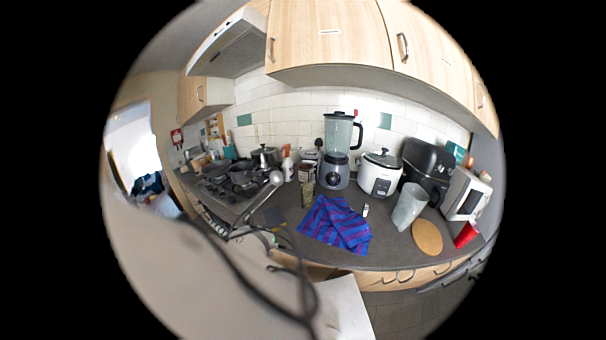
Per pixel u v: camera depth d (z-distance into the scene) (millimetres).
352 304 174
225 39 162
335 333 76
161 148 648
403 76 181
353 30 138
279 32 203
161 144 642
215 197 464
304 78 414
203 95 478
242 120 823
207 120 947
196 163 760
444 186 236
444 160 207
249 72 585
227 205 422
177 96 614
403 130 462
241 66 469
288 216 395
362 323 101
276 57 278
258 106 717
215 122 894
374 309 365
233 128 898
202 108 552
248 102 723
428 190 287
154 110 383
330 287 244
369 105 487
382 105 454
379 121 507
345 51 205
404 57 120
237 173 474
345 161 471
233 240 108
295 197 492
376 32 109
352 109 529
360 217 337
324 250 273
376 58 180
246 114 783
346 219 344
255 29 166
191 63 209
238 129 883
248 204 438
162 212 1107
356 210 405
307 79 428
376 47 152
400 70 165
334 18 120
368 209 367
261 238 153
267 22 168
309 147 747
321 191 528
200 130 1137
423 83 149
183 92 541
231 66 421
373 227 322
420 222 270
